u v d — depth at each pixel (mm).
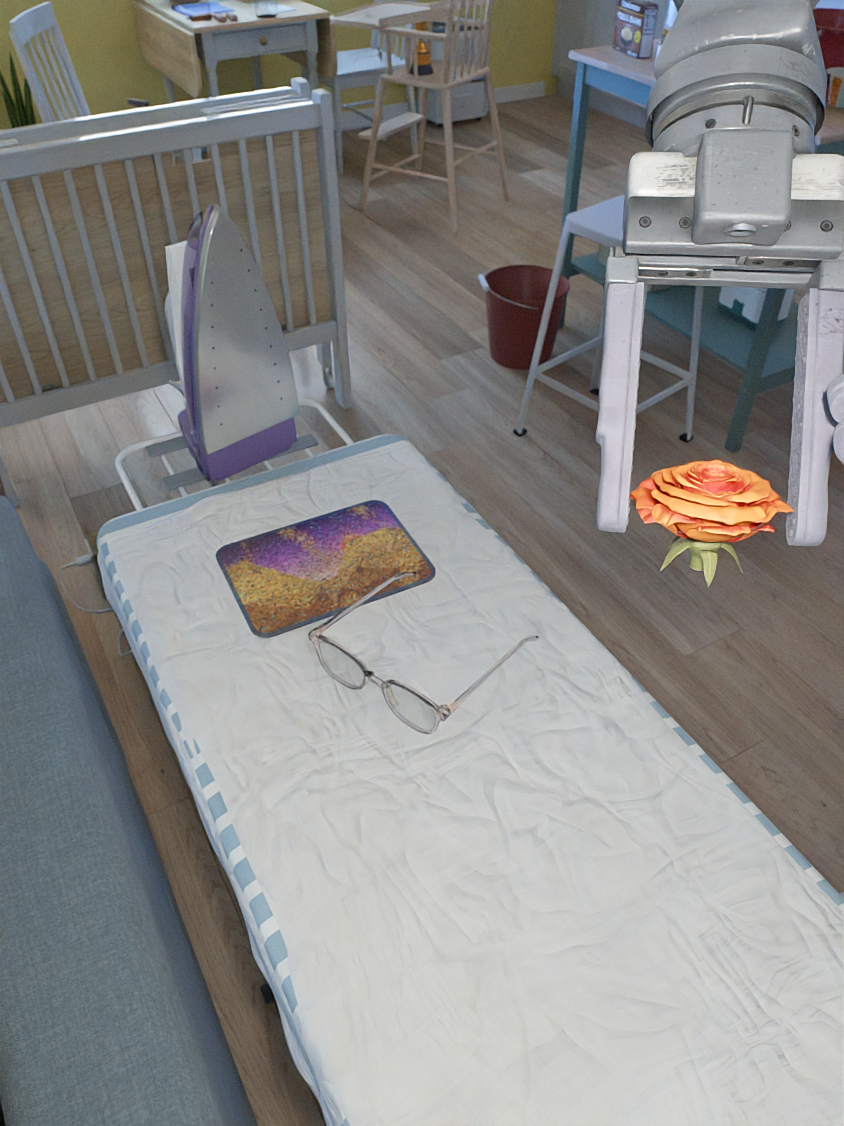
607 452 339
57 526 2286
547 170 4345
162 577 817
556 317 2768
